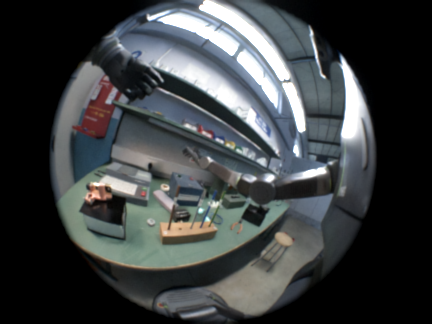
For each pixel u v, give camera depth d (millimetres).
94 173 242
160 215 340
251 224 498
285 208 963
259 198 274
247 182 318
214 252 240
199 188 537
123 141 524
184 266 153
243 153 968
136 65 82
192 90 561
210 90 629
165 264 130
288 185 213
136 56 333
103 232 81
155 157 701
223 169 406
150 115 430
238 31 276
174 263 146
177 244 229
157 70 356
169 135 728
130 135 549
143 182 421
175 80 465
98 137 335
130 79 104
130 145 565
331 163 117
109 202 155
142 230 211
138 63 81
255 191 284
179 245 228
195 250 229
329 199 1385
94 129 338
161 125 512
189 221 387
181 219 348
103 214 104
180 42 471
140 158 605
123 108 366
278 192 236
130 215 237
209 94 583
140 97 132
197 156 534
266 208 527
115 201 179
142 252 129
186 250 217
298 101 798
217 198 744
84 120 225
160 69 362
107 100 339
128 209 257
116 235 112
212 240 306
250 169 1413
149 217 293
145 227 232
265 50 404
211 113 883
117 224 117
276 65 522
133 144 578
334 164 108
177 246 220
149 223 249
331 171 113
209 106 748
